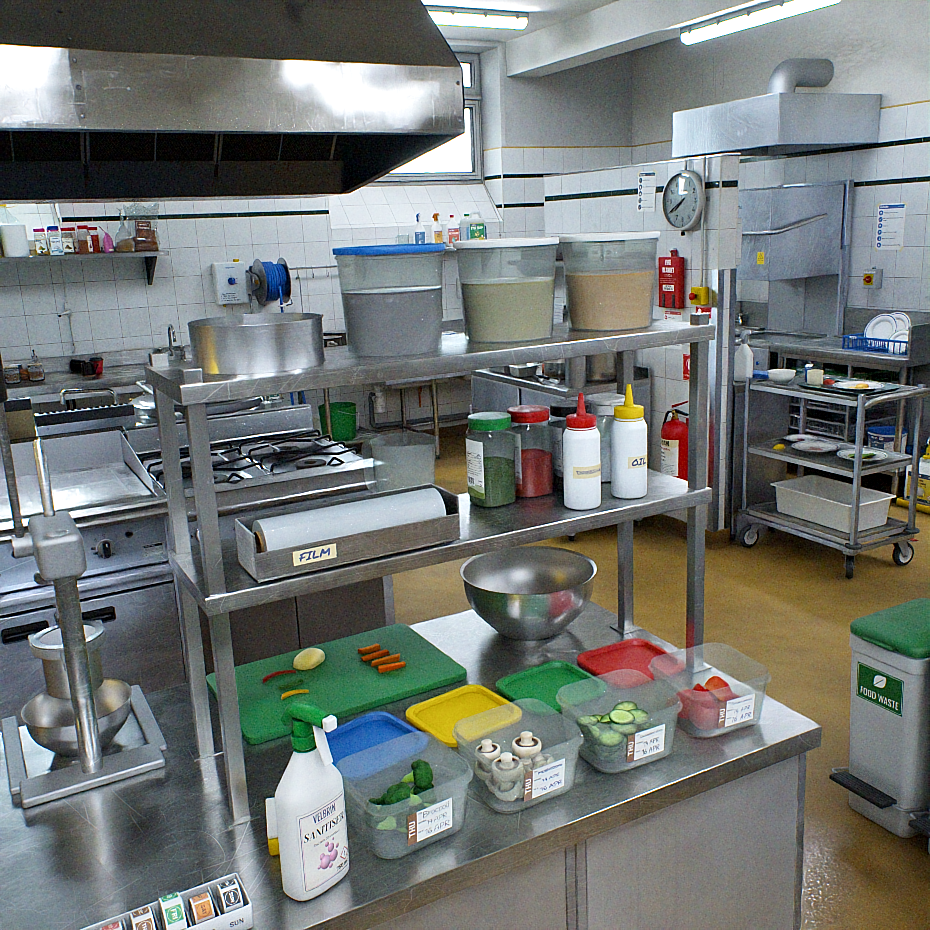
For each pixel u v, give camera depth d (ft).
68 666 5.115
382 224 25.002
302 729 4.158
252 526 4.918
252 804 4.974
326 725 4.037
